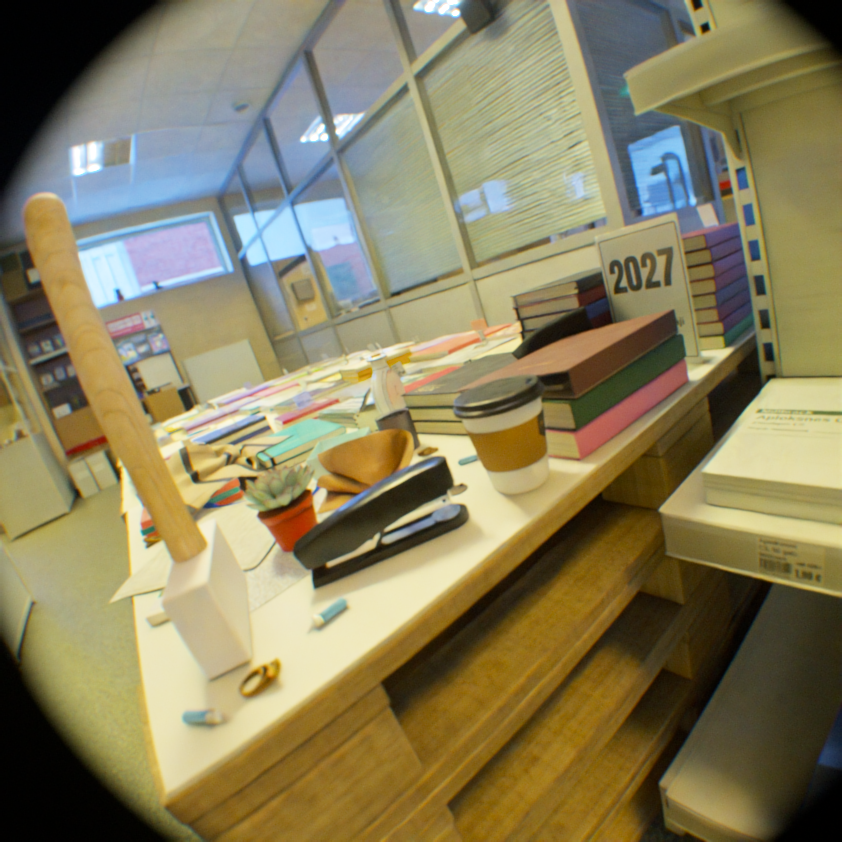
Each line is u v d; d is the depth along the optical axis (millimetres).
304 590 376
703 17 509
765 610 711
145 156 3889
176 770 221
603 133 1873
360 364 1474
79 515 3558
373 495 378
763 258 594
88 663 1355
